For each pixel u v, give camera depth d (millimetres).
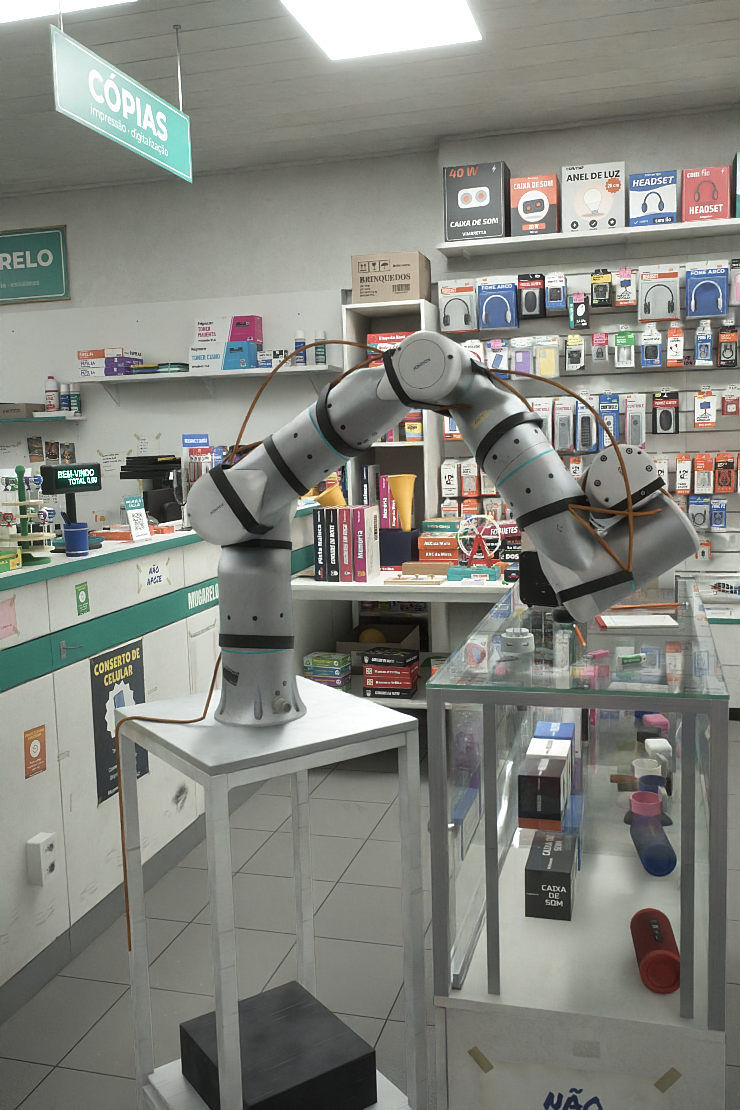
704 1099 1522
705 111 4735
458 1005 1613
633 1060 1545
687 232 4687
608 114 4802
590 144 4909
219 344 5427
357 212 5404
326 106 4563
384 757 4326
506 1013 1592
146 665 3079
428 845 3384
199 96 4380
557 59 4072
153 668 3122
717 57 4103
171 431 5833
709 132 4758
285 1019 1840
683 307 4866
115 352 5618
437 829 1587
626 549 1419
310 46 3859
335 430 1496
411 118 4772
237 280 5634
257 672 1649
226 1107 1512
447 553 4314
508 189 4901
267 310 5586
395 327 5324
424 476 5378
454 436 5052
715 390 4883
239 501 1542
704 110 4733
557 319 5033
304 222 5489
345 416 1488
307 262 5512
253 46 3843
